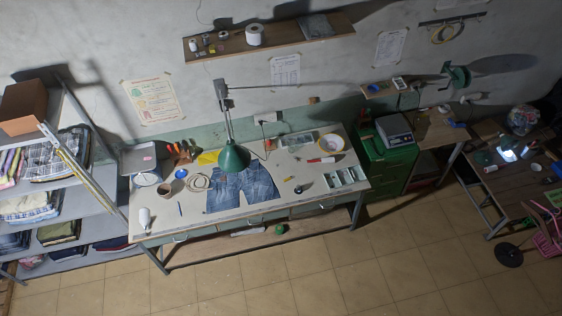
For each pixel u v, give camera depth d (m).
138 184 2.686
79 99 2.262
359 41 2.424
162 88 2.349
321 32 2.054
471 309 2.873
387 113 3.115
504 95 3.312
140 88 2.307
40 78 2.082
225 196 2.665
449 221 3.346
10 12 1.759
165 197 2.620
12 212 2.368
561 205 2.900
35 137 1.882
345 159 2.833
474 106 3.338
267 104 2.691
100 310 2.976
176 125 2.641
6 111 1.848
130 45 2.057
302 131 3.024
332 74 2.605
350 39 2.393
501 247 3.159
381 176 3.086
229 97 2.548
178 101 2.467
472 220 3.343
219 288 3.055
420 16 2.376
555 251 2.941
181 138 2.761
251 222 2.723
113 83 2.230
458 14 2.435
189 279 3.110
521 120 3.242
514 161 3.184
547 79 3.272
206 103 2.541
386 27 2.383
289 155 2.877
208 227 2.628
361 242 3.256
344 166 2.793
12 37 1.857
